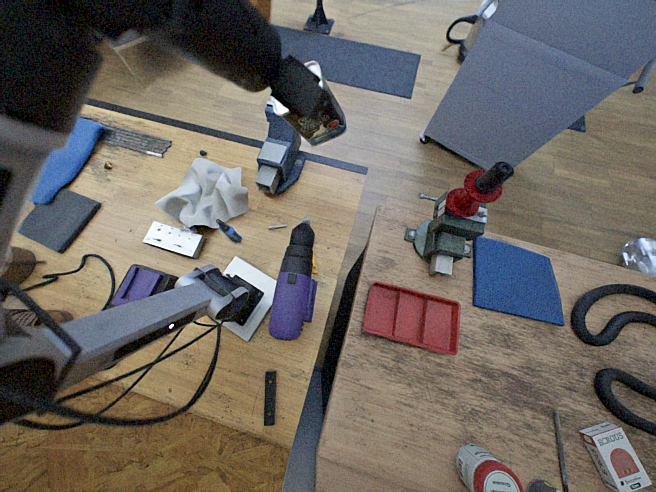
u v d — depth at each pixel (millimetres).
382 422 458
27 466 272
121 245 594
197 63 159
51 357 154
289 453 448
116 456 322
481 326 515
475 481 380
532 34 976
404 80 1932
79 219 601
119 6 100
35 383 154
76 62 102
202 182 616
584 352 499
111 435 356
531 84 1097
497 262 553
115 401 320
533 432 453
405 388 477
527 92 1128
